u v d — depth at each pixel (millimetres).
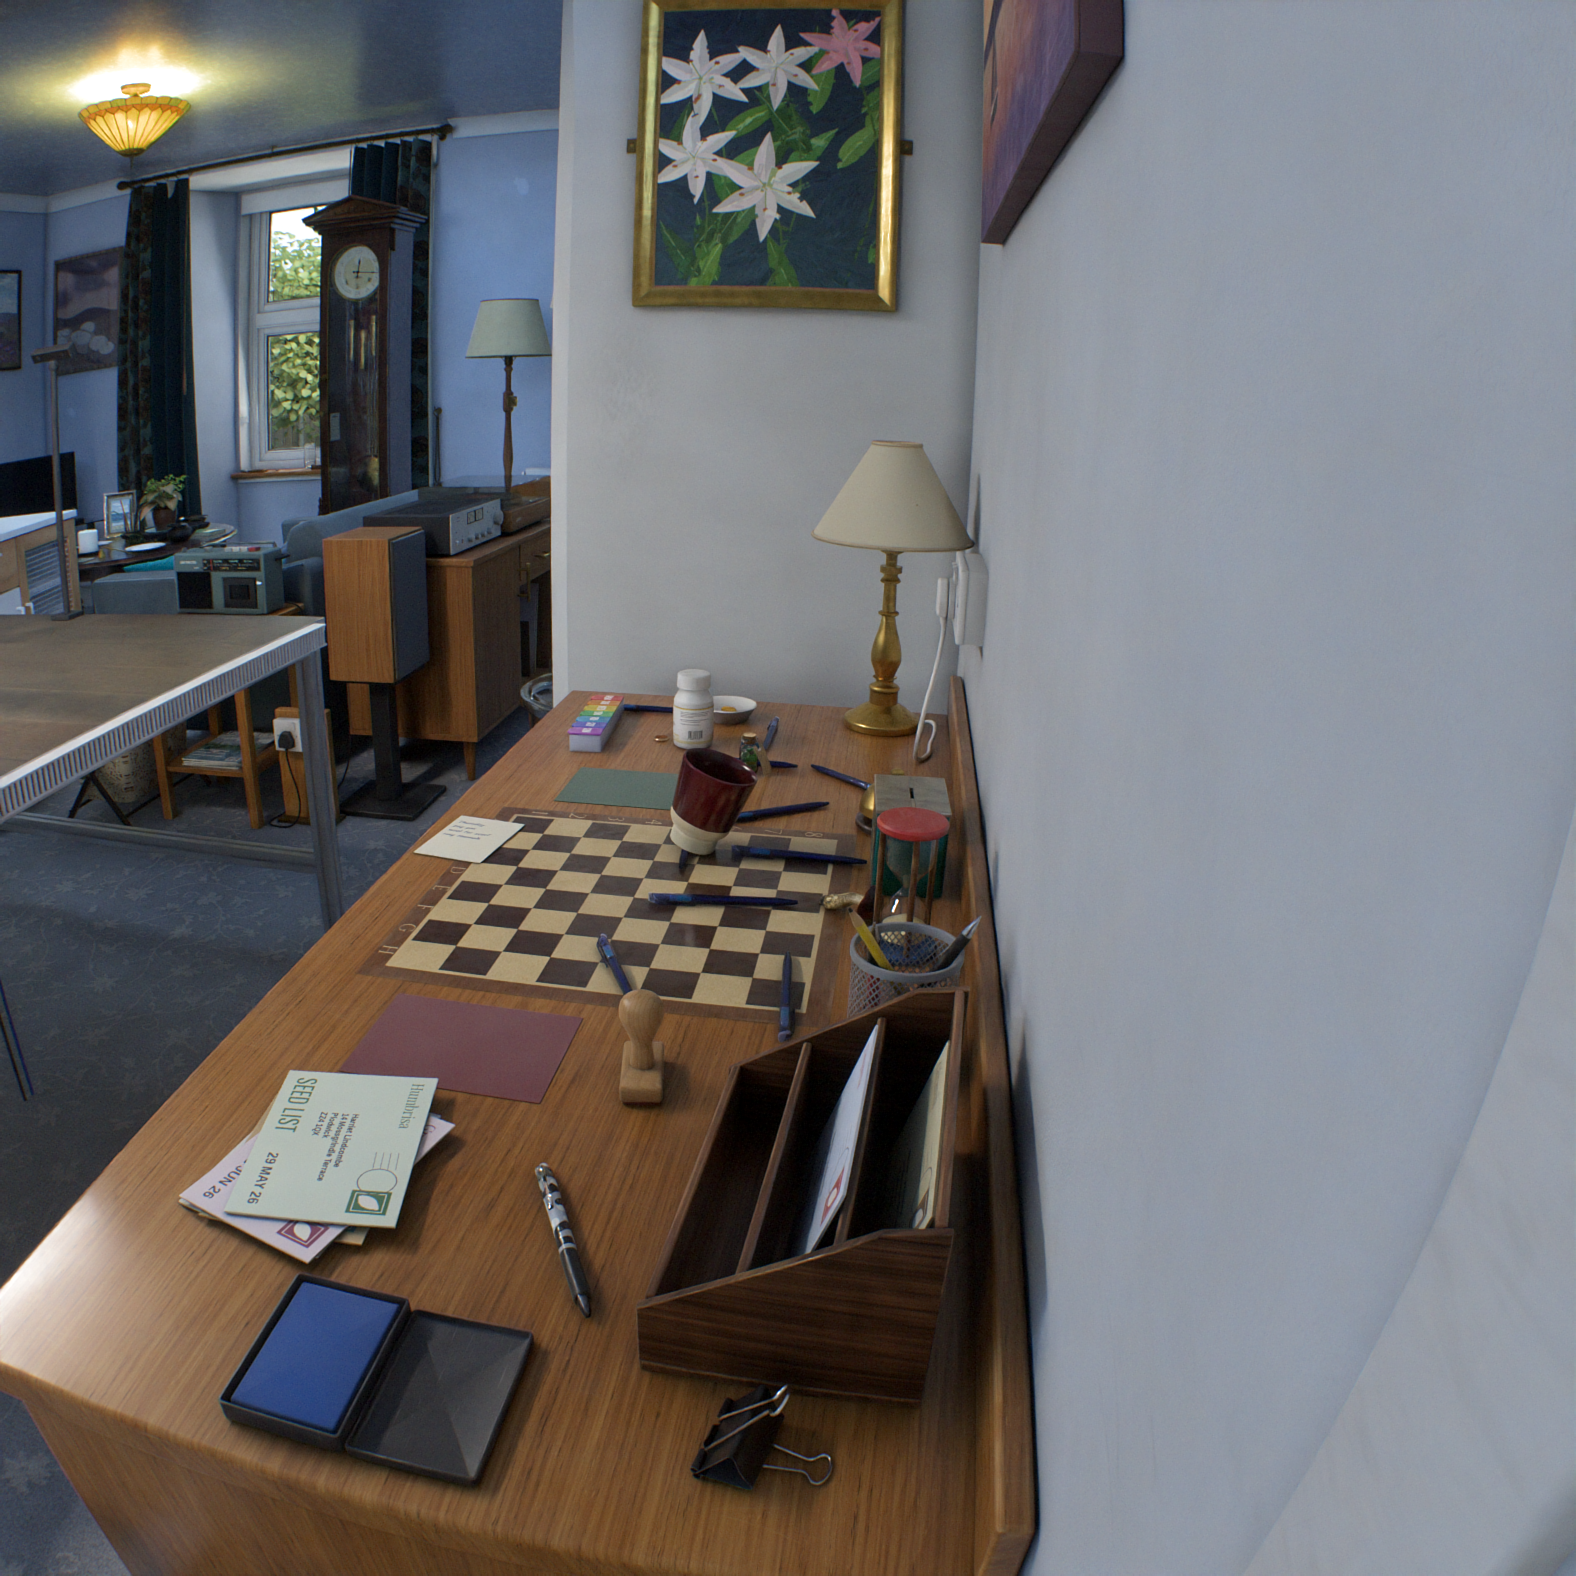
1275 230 257
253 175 5320
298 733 3050
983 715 1259
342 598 3007
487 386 5350
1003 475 1140
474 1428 510
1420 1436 118
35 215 5142
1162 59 367
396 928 1028
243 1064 805
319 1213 642
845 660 1921
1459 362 161
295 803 3165
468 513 3307
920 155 1611
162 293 5262
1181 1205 305
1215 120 303
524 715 4174
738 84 1600
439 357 5325
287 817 3165
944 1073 640
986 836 1111
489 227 5062
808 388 1772
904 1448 512
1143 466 442
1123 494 486
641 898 1108
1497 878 150
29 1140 1719
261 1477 467
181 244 5096
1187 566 367
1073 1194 472
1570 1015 106
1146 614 432
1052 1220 513
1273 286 263
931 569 1848
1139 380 448
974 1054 810
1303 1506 148
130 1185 657
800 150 1630
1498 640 152
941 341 1716
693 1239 638
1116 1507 303
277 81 3753
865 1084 629
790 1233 657
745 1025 901
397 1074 811
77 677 1832
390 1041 852
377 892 1097
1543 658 138
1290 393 255
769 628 1920
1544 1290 100
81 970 2296
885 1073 734
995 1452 447
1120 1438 318
